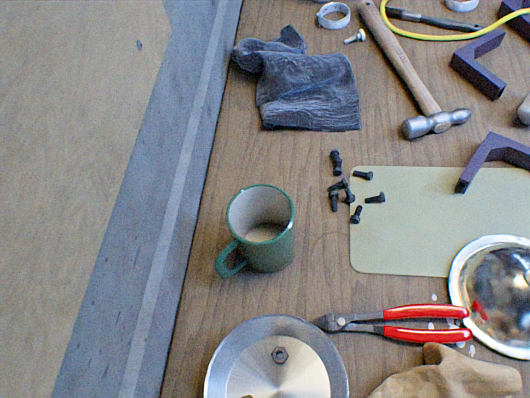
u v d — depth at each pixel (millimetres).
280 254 496
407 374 427
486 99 656
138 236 420
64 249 245
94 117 273
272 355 465
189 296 533
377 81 699
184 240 556
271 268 523
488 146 573
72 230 252
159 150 466
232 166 635
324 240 557
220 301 526
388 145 628
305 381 458
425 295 506
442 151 613
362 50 741
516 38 721
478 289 470
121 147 309
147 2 346
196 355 494
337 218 572
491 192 568
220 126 679
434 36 730
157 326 474
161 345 487
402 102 669
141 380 436
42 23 222
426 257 529
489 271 469
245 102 702
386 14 777
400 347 478
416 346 477
